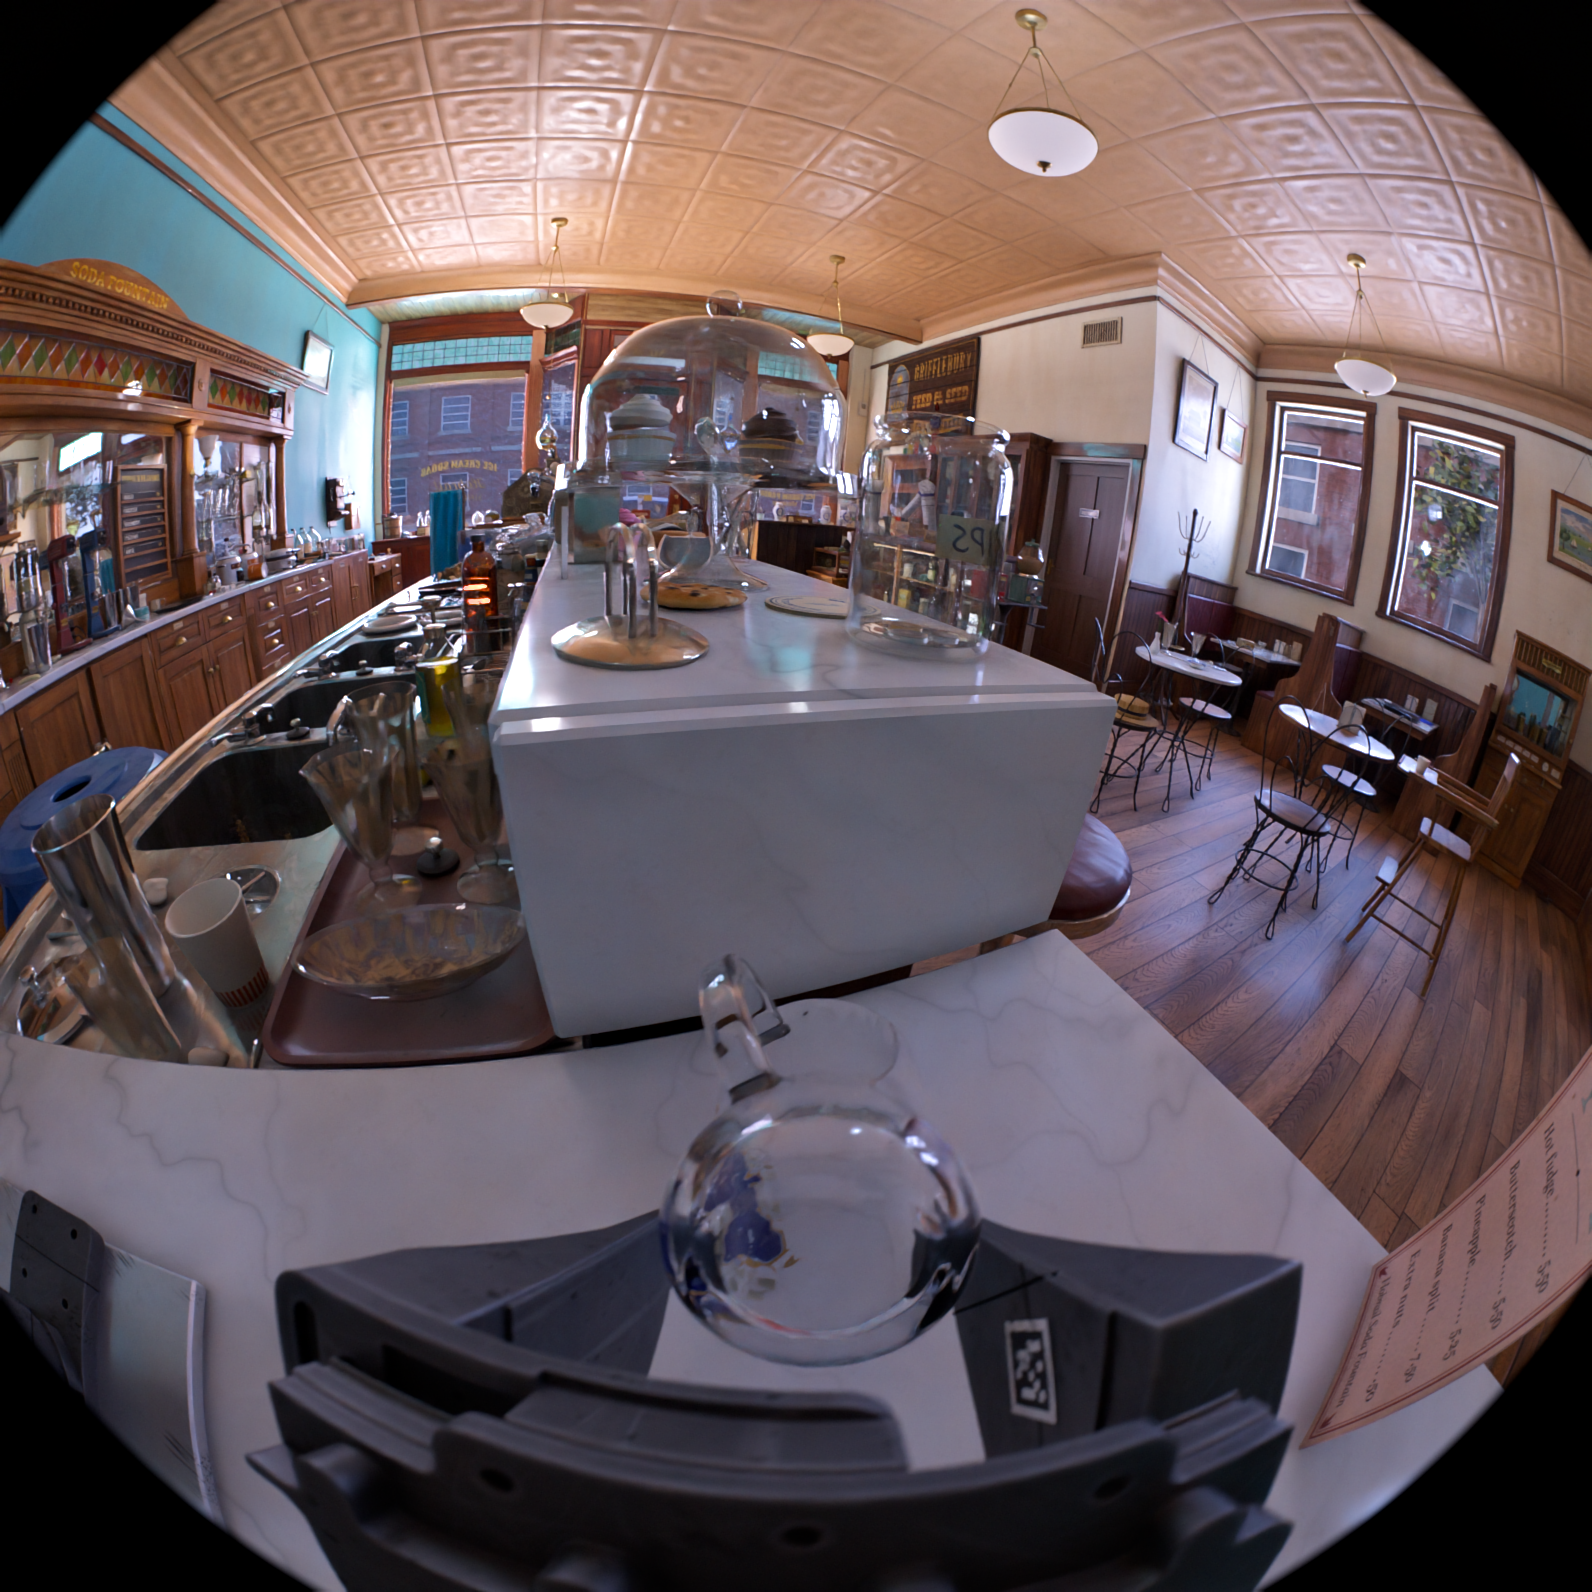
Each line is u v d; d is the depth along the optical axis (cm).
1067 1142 20.4
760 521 502.8
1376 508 286.9
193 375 148.2
